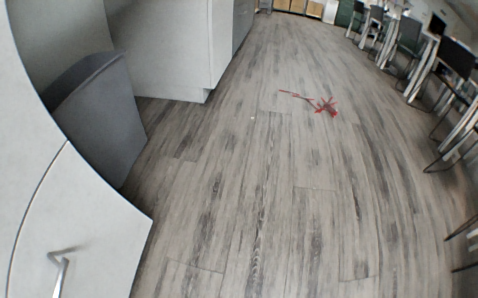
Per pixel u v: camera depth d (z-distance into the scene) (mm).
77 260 144
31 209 87
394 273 347
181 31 641
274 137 787
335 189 616
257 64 1295
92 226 196
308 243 479
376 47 2728
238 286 387
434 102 1405
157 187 589
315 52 1657
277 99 987
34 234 81
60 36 368
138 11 569
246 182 631
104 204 232
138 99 942
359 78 1349
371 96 1147
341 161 710
